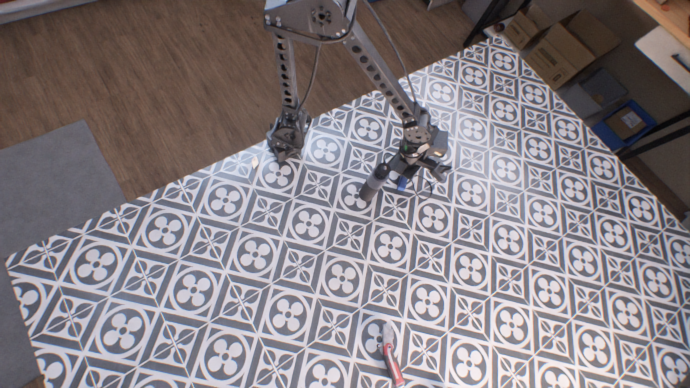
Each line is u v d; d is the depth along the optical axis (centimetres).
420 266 91.3
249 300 81.4
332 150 101.2
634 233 106.2
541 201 105.6
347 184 97.6
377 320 84.1
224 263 83.8
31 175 162.3
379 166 77.7
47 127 173.2
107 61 193.8
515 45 230.7
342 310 83.8
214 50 208.6
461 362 83.3
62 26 198.3
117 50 197.7
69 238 80.7
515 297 92.0
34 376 133.0
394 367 78.4
